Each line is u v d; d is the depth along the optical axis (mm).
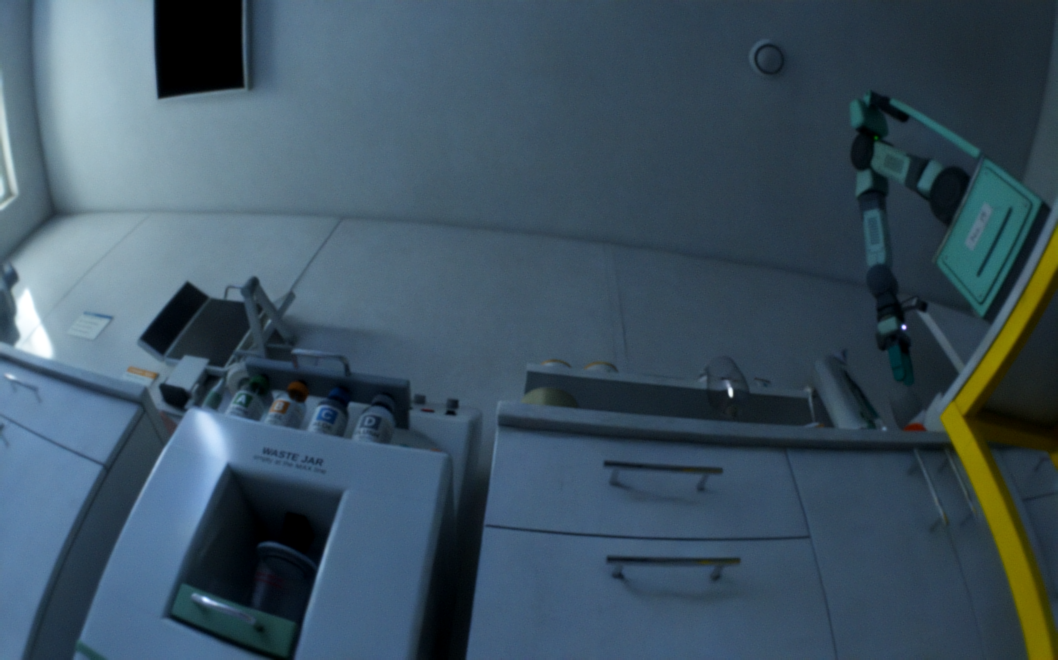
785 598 567
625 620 546
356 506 619
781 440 775
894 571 586
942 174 741
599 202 2226
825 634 519
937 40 1537
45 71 1679
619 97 1940
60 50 1625
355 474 658
